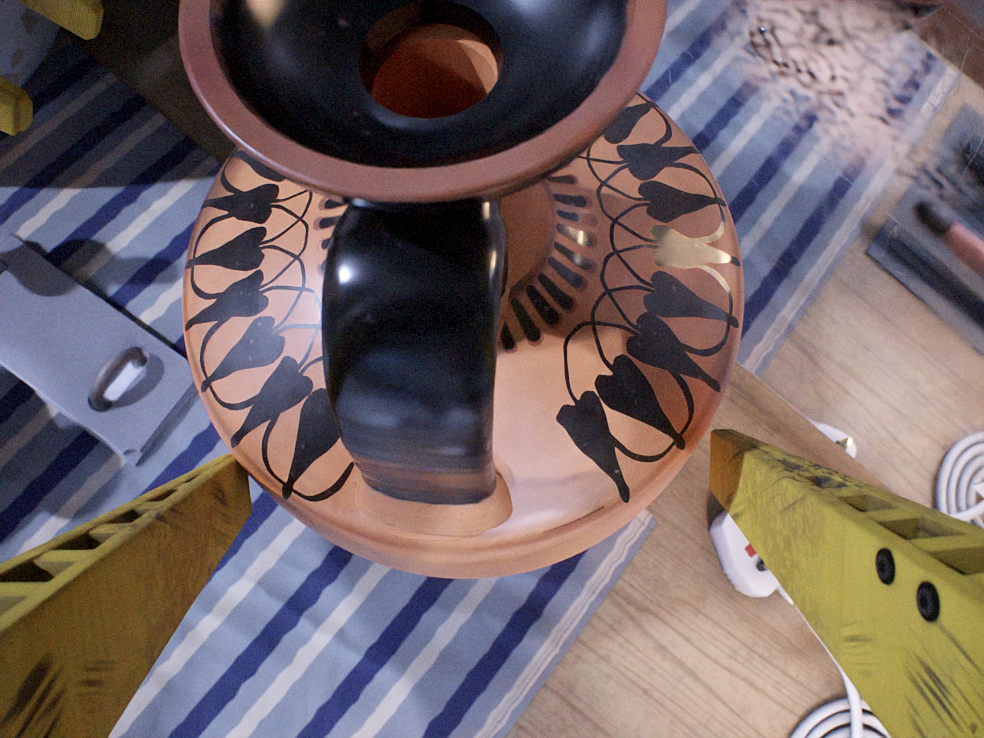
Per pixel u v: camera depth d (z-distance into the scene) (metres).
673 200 0.127
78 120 0.471
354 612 0.407
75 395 0.408
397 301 0.076
